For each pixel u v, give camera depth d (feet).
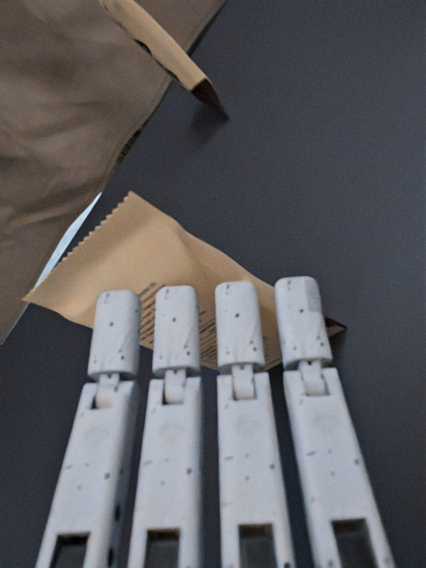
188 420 0.345
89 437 0.340
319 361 0.389
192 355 0.390
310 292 0.413
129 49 1.778
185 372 0.391
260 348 0.391
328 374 0.373
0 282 2.036
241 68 1.531
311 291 0.414
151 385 0.380
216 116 1.528
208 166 1.440
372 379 0.780
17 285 2.092
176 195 1.516
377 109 1.014
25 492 1.477
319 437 0.324
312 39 1.299
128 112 1.913
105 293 0.433
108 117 1.910
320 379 0.370
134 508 1.081
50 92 1.759
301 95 1.234
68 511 0.297
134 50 1.792
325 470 0.304
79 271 0.553
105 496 0.304
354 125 1.046
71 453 0.331
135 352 0.409
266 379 0.375
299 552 0.756
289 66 1.330
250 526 0.287
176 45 1.268
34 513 1.389
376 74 1.059
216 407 1.016
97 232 0.501
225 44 1.689
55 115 1.805
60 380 1.602
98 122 1.912
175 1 1.788
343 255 0.926
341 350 0.845
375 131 0.993
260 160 1.254
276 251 1.071
